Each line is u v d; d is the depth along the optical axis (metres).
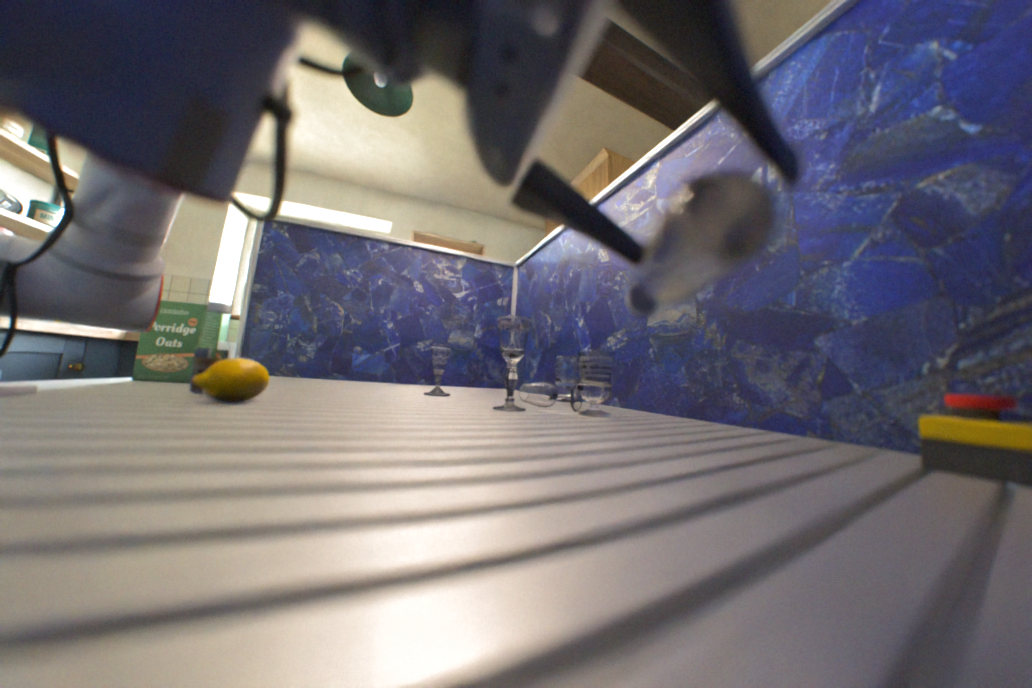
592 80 1.074
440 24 0.107
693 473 0.224
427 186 2.041
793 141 0.440
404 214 2.142
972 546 0.121
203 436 0.228
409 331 1.369
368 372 1.281
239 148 0.133
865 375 0.348
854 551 0.112
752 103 0.093
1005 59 0.258
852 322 0.364
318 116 1.434
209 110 0.112
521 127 0.135
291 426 0.294
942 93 0.296
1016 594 0.086
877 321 0.341
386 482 0.173
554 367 1.145
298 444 0.232
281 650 0.062
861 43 0.363
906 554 0.110
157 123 0.102
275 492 0.147
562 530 0.130
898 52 0.330
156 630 0.067
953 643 0.079
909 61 0.321
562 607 0.083
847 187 0.375
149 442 0.196
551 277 1.234
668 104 1.142
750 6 0.868
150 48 0.091
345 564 0.095
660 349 0.679
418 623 0.074
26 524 0.092
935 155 0.301
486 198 2.166
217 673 0.055
